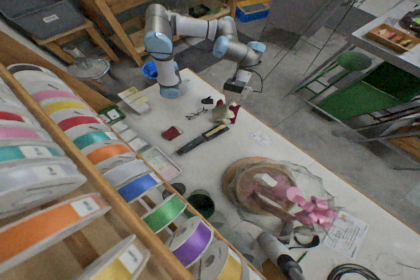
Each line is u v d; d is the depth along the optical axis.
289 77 1.871
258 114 1.693
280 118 1.678
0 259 0.089
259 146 0.675
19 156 0.129
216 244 0.301
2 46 0.330
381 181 1.454
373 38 0.867
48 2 1.329
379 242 0.553
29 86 0.340
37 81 0.341
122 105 0.742
